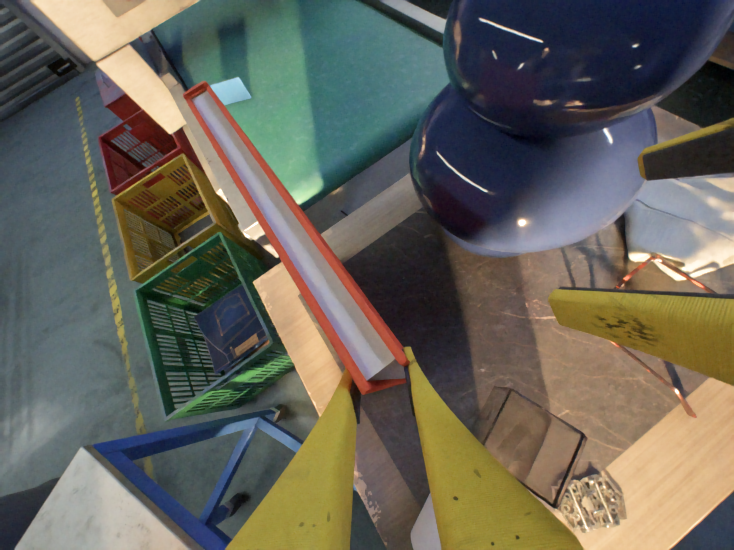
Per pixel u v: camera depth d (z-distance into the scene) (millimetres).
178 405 1206
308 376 404
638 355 335
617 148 238
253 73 755
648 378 324
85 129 2322
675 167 70
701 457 289
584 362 343
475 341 377
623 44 151
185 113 710
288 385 1148
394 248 457
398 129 580
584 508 292
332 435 72
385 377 128
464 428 67
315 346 419
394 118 579
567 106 179
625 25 147
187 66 845
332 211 1108
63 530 417
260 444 1079
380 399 372
